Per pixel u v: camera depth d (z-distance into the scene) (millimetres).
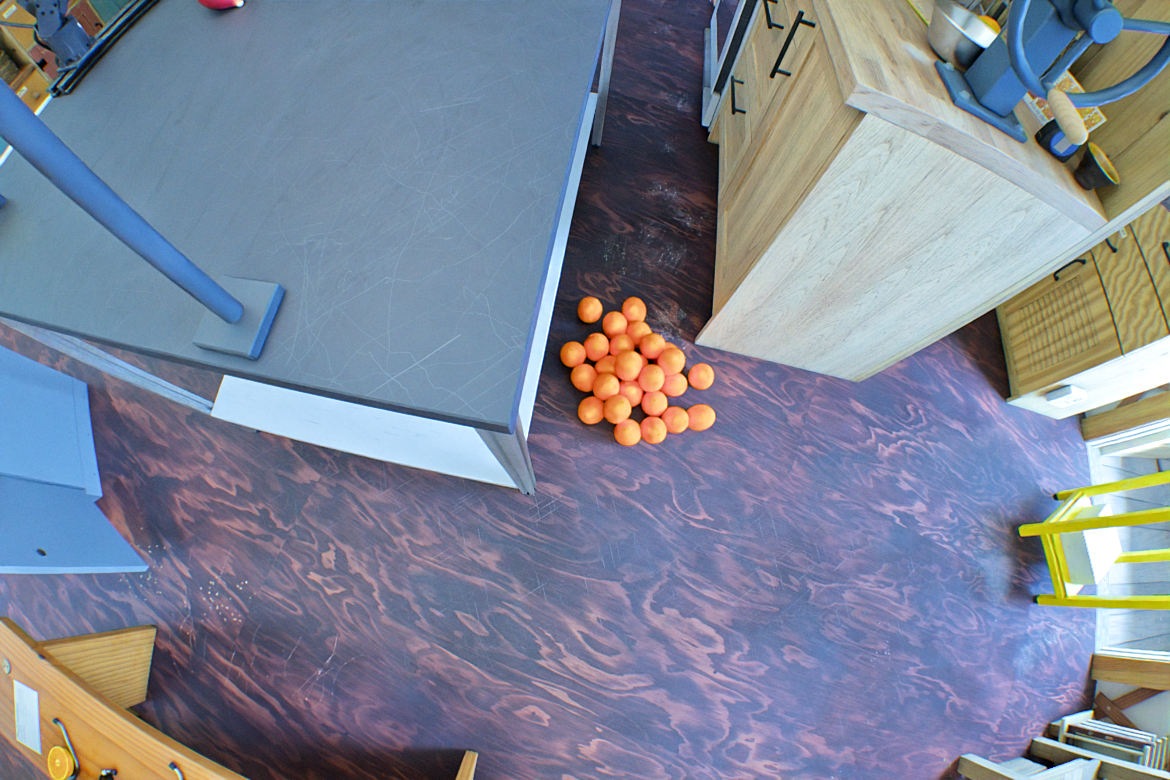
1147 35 316
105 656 727
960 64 512
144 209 321
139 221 176
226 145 349
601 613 1059
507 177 344
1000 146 473
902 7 604
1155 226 717
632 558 1109
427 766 896
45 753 433
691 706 987
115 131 360
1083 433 1320
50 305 283
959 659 1027
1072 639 1033
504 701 970
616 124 1617
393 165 344
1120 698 825
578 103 381
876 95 477
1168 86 305
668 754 941
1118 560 931
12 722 434
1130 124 396
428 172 343
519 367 291
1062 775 632
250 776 823
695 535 1137
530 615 1047
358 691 946
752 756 941
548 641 1028
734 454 1216
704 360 1305
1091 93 343
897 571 1121
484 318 301
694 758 938
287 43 409
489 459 947
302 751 871
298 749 872
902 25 568
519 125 366
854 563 1127
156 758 490
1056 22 321
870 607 1085
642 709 980
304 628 986
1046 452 1283
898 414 1290
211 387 1177
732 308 1088
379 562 1062
